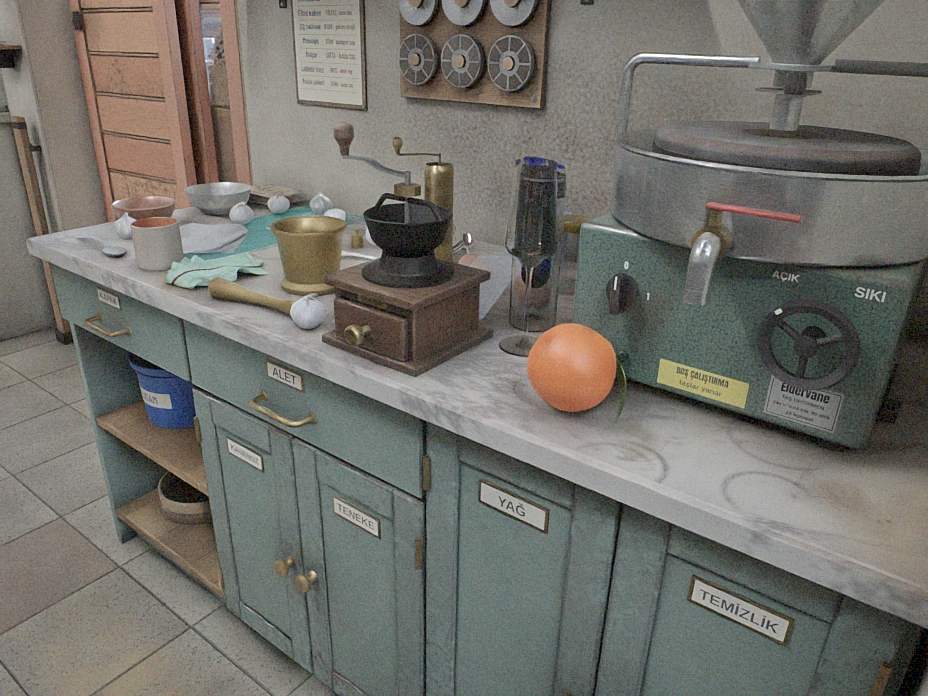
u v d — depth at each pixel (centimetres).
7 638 144.3
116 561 166.8
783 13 68.5
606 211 124.3
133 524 163.1
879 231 63.4
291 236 105.7
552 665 86.0
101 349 154.6
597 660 81.1
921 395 83.5
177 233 120.9
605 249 78.7
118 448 164.5
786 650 65.1
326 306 106.8
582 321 83.6
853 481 66.5
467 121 136.4
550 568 80.9
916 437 74.3
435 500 89.1
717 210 64.0
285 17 157.8
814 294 66.5
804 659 64.3
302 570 116.3
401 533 95.8
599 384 72.4
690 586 69.5
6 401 237.5
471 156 138.4
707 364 75.5
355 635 113.1
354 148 157.3
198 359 115.5
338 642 117.3
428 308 85.8
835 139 73.6
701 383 76.5
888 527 60.1
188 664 139.8
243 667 139.5
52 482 195.4
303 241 106.3
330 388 95.5
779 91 74.2
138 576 162.3
